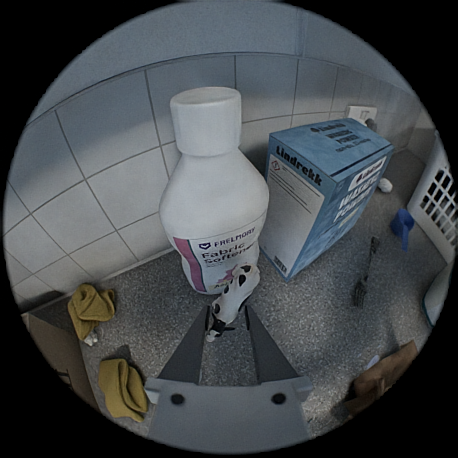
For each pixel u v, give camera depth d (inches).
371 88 11.39
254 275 7.16
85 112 5.44
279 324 11.04
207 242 7.55
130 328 10.75
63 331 8.39
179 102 4.25
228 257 9.15
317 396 7.83
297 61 7.83
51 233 7.90
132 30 4.07
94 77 4.79
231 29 5.68
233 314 7.11
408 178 20.29
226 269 9.95
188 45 5.69
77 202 7.92
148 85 6.14
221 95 4.48
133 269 13.40
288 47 7.24
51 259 8.85
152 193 10.22
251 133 10.50
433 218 14.81
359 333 9.99
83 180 7.42
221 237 7.55
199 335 5.61
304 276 12.91
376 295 11.42
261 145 11.49
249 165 6.61
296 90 9.39
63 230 8.33
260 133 10.77
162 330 10.85
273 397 2.37
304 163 6.98
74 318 9.19
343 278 12.55
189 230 6.92
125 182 8.86
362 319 10.53
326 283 12.45
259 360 4.44
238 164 6.00
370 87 11.25
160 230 12.48
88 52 3.80
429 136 20.71
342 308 11.23
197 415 2.05
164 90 6.65
